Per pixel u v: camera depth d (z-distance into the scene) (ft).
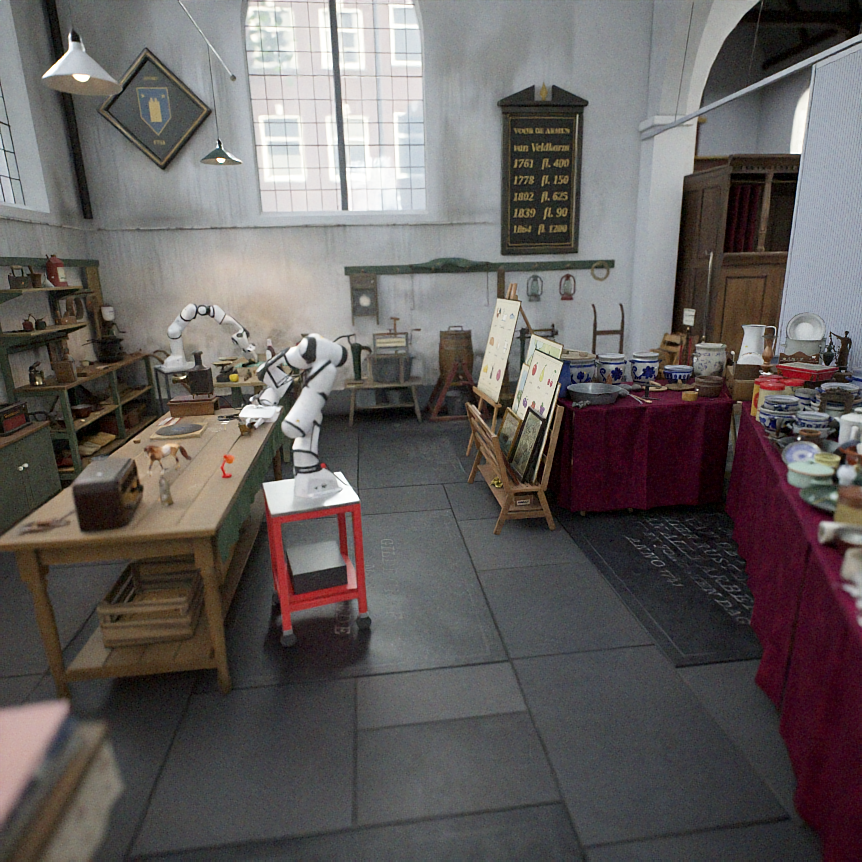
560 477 12.949
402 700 7.667
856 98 12.027
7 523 12.476
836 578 5.536
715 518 12.797
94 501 6.867
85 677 7.551
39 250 16.994
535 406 12.842
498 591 10.165
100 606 7.654
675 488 12.931
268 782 6.490
